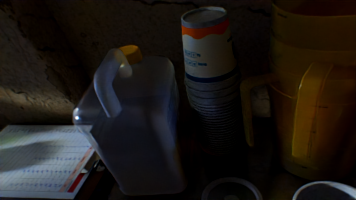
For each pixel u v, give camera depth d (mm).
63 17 641
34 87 647
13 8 533
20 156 621
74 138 642
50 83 634
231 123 501
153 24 629
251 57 667
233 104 468
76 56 703
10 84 648
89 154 590
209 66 411
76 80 692
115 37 662
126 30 646
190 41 396
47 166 582
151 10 607
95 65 727
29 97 673
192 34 387
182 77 728
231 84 441
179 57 684
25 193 534
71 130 668
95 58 711
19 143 658
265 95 748
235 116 495
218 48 396
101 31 655
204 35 382
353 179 480
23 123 724
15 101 687
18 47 572
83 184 528
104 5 610
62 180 544
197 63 413
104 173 542
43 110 702
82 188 521
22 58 591
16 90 660
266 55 660
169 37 648
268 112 792
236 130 517
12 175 578
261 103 770
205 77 424
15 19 536
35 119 729
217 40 389
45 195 522
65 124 693
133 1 597
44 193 526
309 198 399
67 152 607
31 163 597
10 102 691
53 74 617
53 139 651
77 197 506
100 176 536
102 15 626
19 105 696
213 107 466
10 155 629
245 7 585
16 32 548
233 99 466
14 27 541
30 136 674
